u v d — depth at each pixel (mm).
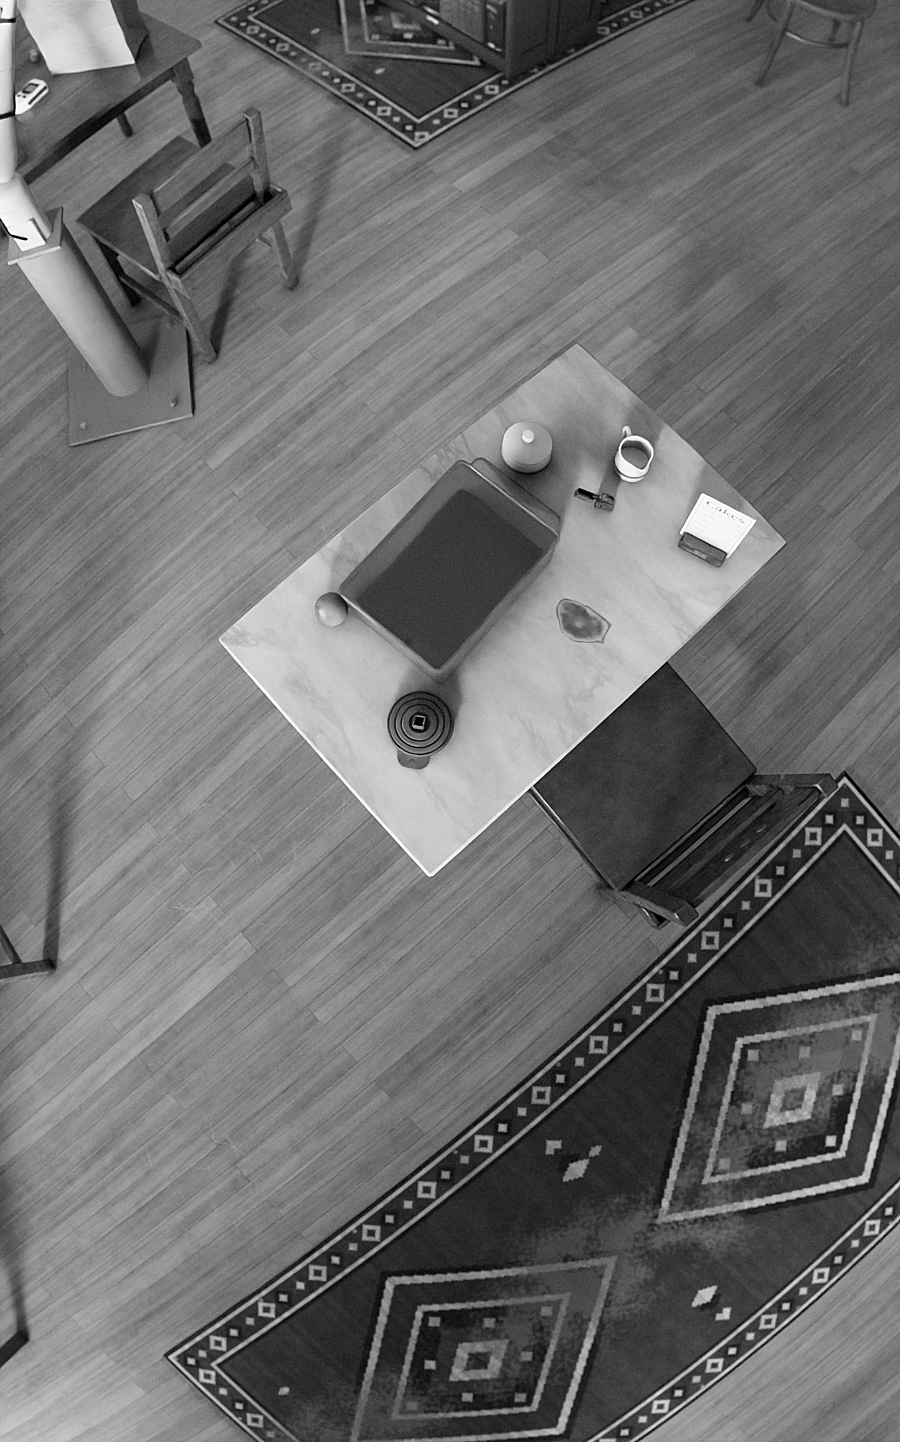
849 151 2752
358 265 2734
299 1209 2326
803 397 2604
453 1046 2378
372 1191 2327
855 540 2530
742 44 2853
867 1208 2239
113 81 2063
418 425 2637
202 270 2214
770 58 2683
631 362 2641
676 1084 2329
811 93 2803
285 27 2939
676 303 2668
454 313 2690
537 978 2395
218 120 2872
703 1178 2284
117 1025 2422
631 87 2822
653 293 2676
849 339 2629
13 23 1437
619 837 1985
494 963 2406
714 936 2383
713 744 2005
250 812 2493
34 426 2704
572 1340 2227
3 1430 2228
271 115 2862
